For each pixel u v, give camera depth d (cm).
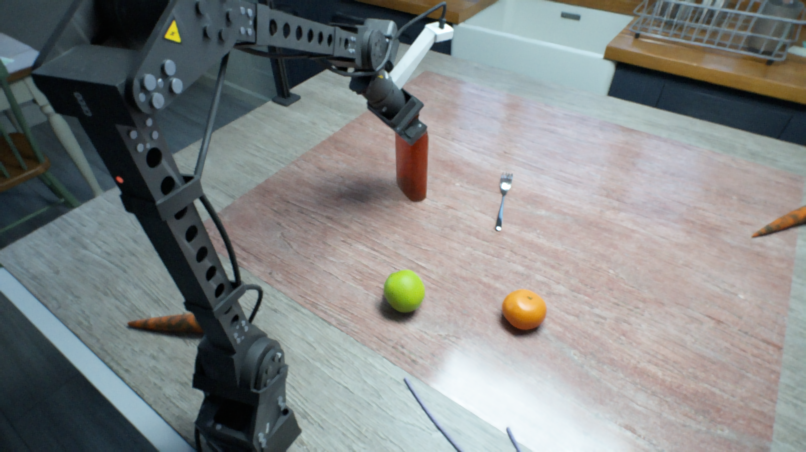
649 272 84.6
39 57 30.5
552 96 133.8
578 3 178.2
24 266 89.6
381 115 84.1
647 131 119.1
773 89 122.1
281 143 119.1
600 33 180.2
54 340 77.5
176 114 299.1
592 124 122.1
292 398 68.7
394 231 94.1
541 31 193.5
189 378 71.5
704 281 82.8
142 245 93.1
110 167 34.1
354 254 89.7
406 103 84.4
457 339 75.3
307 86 142.1
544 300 80.6
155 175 34.8
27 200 237.9
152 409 68.3
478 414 66.2
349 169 110.0
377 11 188.0
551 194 101.5
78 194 240.6
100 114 30.3
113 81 28.4
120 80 28.4
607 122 122.6
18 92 183.0
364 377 70.9
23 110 285.2
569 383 69.3
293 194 103.7
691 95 136.7
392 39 73.6
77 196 239.4
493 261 87.5
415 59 80.0
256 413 53.6
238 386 53.4
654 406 66.4
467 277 84.8
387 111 83.0
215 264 44.2
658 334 75.1
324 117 128.2
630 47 139.0
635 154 111.7
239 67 294.4
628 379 69.5
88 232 96.3
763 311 77.8
